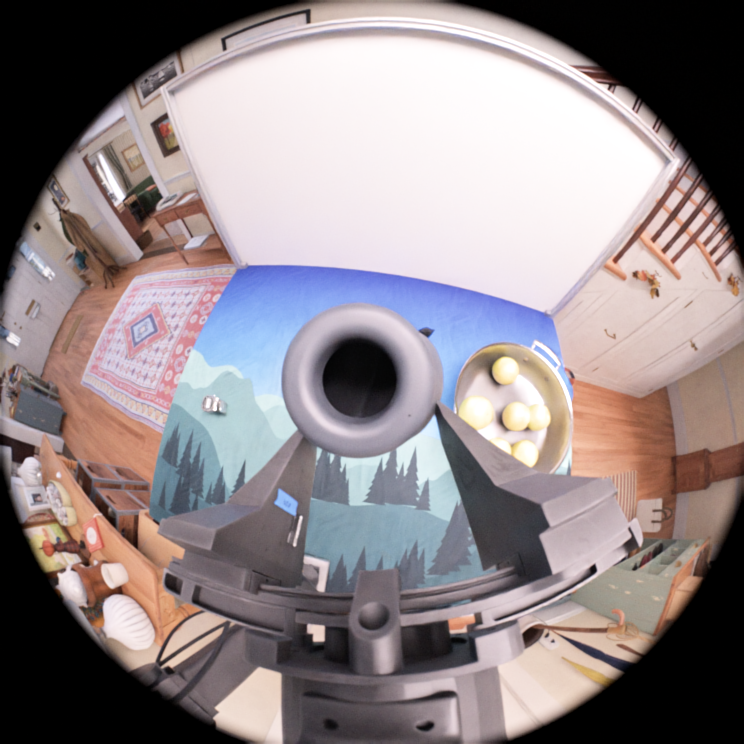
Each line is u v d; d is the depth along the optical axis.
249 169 0.334
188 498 0.380
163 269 1.845
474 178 0.320
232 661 0.083
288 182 0.379
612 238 0.293
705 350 0.497
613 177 0.172
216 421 0.454
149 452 1.119
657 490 1.015
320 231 0.514
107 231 1.334
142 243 2.007
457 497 0.415
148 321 1.537
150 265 1.913
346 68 0.140
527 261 0.468
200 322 1.519
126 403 1.224
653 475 1.085
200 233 1.773
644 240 0.362
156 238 2.204
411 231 0.482
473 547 0.373
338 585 0.339
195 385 0.484
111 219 1.218
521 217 0.366
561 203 0.293
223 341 0.533
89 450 1.013
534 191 0.298
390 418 0.078
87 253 1.220
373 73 0.150
